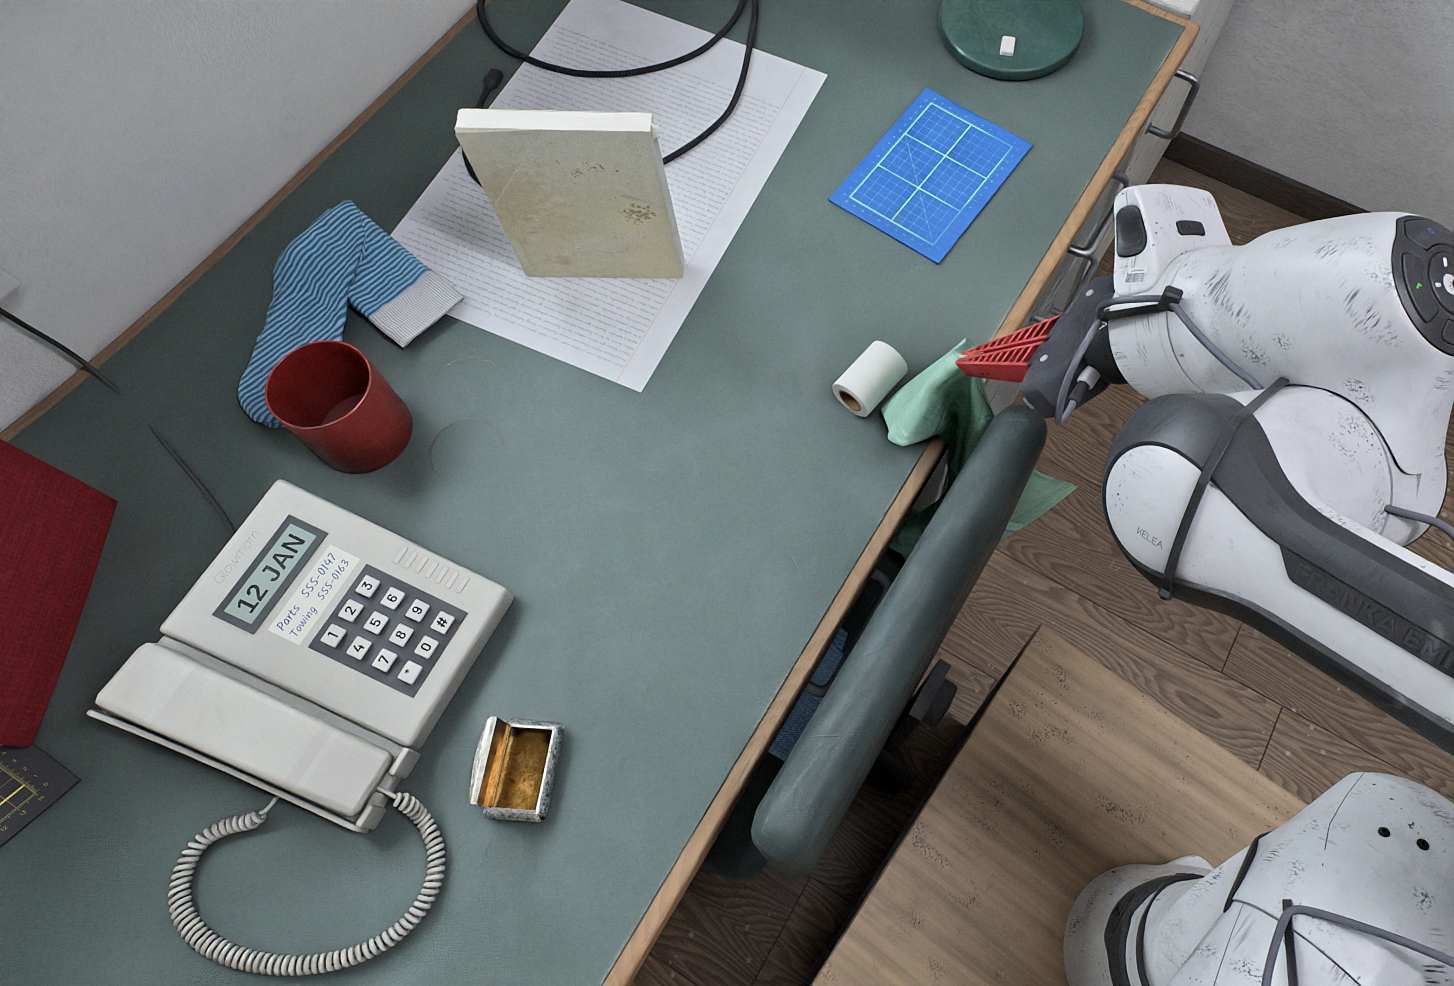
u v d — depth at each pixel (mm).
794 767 688
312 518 836
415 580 834
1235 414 482
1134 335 605
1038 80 1136
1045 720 972
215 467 910
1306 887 577
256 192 1029
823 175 1072
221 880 773
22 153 835
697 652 853
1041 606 1637
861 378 922
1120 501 507
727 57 1135
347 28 1032
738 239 1033
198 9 894
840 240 1037
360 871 777
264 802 795
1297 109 1811
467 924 763
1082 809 939
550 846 787
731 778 813
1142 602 1646
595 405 948
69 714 821
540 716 827
